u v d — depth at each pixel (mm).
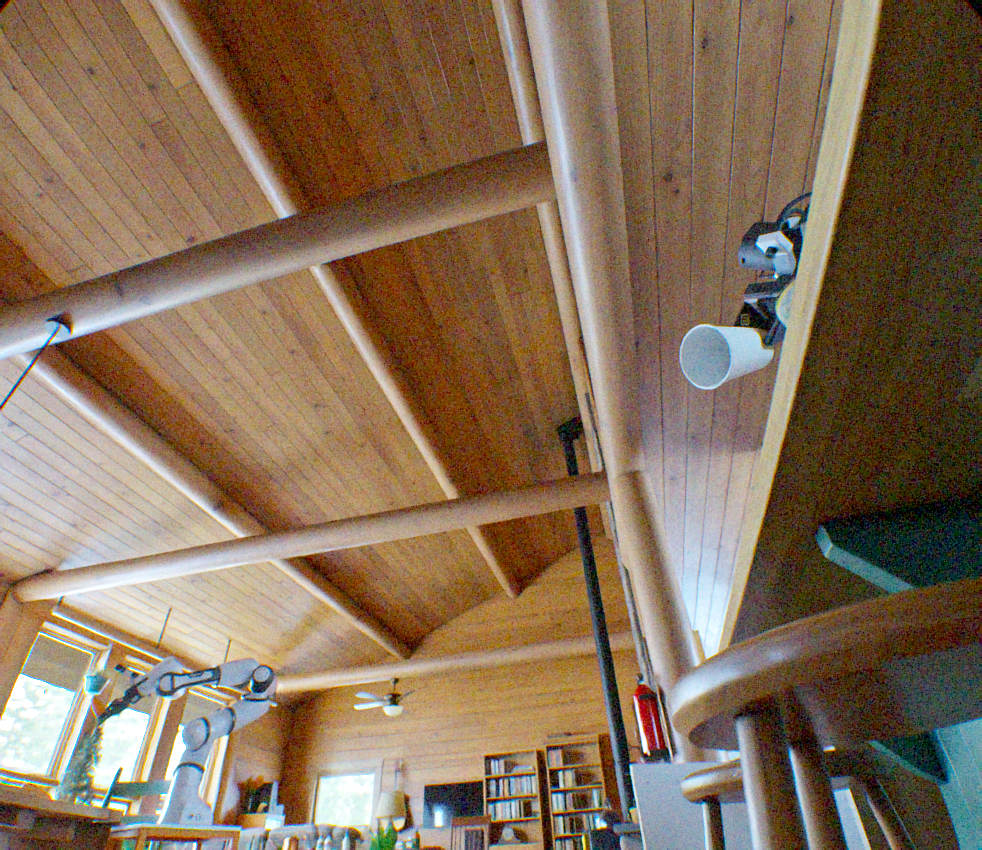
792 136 1820
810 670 291
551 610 9483
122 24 3158
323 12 3551
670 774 2001
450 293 5419
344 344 5281
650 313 2394
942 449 617
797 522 734
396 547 7753
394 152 4331
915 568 665
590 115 1710
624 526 3118
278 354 5048
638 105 1729
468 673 9172
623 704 8251
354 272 4849
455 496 7152
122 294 2686
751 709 339
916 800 1162
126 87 3366
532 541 9279
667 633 2627
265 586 7093
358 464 6393
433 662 7789
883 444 603
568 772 7645
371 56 3834
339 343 5250
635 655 8651
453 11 3862
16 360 3935
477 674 9122
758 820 306
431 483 7174
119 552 5722
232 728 2287
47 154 3404
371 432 6159
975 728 856
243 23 3412
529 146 2335
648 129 1789
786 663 298
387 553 7755
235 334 4745
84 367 4366
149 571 5041
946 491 691
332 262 4458
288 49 3603
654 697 2547
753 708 337
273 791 8090
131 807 6195
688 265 2209
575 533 9749
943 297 444
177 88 3484
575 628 9175
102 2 3047
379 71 3917
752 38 1590
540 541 9396
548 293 5948
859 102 325
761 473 682
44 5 2917
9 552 5145
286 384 5290
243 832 5259
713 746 443
